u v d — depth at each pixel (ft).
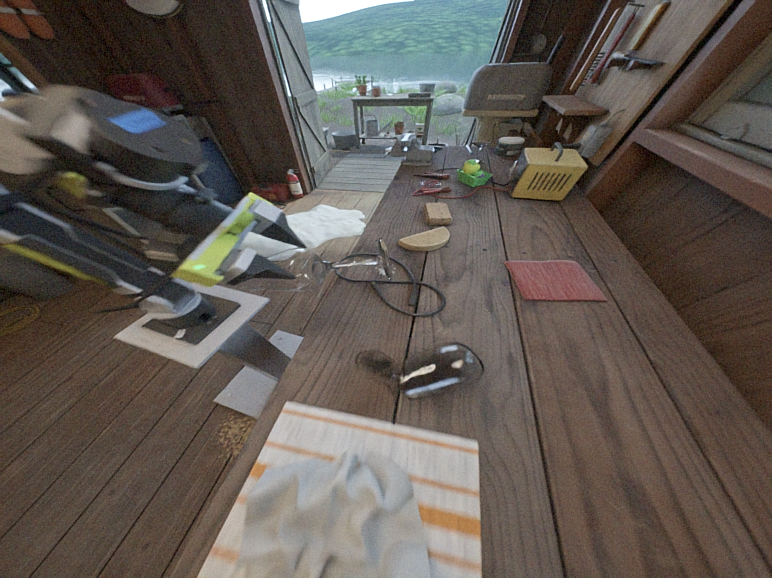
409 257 2.104
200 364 1.641
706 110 1.952
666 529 0.895
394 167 10.989
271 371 2.993
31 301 5.507
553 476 1.014
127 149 0.550
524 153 2.756
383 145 13.545
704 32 1.823
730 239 1.680
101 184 0.675
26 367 4.311
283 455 1.088
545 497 0.968
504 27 5.332
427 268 1.992
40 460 3.293
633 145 2.342
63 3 5.444
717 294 1.684
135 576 2.528
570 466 1.036
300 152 8.098
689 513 0.923
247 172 8.833
